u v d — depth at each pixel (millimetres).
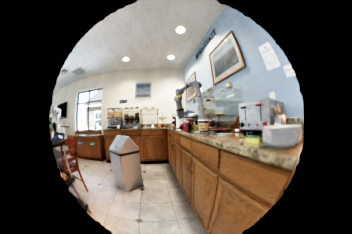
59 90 2656
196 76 2623
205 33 1809
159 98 3591
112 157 1574
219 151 599
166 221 891
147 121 3520
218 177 604
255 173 307
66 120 2876
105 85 3262
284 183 145
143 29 1602
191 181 1065
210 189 662
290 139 193
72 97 2948
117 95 3350
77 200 509
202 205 744
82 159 2552
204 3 817
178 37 2005
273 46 481
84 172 1750
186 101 3563
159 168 2658
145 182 1894
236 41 1026
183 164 1362
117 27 1290
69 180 485
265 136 338
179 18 1365
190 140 1077
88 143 2651
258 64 831
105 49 1923
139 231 639
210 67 1902
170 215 1011
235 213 348
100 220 539
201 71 2313
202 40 2031
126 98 3406
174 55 2812
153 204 1233
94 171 1980
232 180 451
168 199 1378
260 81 869
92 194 1081
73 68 1973
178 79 3703
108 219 666
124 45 2023
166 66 3482
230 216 375
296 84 359
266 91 813
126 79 3401
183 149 1374
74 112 2989
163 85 3616
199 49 2226
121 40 1796
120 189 1511
